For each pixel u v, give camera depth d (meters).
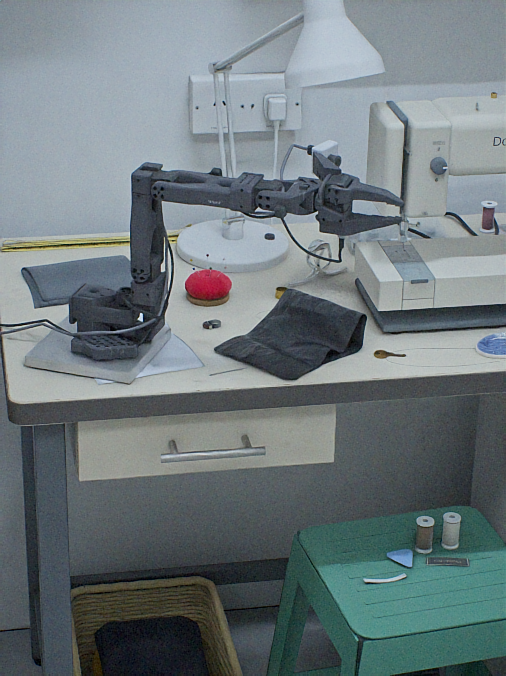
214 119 2.582
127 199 2.648
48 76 2.540
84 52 2.535
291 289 2.313
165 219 2.674
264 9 2.557
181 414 2.146
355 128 2.667
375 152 2.264
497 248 2.357
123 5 2.515
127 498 2.882
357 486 2.957
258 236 2.550
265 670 2.861
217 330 2.296
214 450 2.159
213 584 2.792
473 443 2.963
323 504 2.960
